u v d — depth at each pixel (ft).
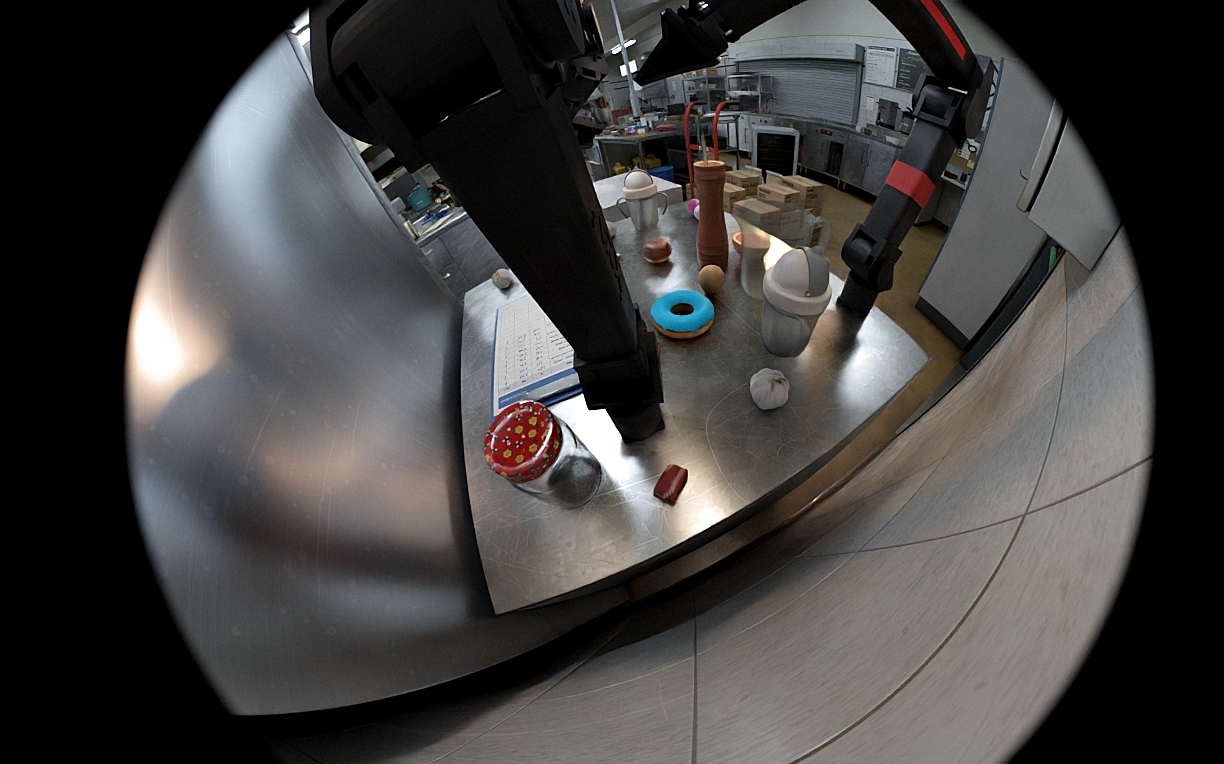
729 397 1.139
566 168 0.277
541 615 1.196
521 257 0.400
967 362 3.497
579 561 0.900
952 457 0.685
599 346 0.705
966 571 0.218
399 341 1.123
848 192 8.654
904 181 0.643
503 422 0.750
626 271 1.767
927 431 1.555
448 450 1.232
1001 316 2.411
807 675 0.293
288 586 0.243
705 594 1.785
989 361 1.223
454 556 0.897
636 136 6.322
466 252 5.059
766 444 1.004
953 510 0.408
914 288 5.009
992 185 1.590
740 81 9.847
